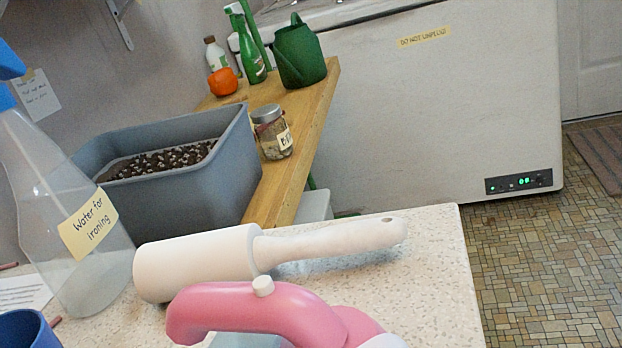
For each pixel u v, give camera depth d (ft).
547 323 4.254
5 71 1.238
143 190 2.106
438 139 5.541
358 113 5.527
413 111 5.412
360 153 5.792
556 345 4.044
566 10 6.386
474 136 5.455
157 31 4.013
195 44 4.646
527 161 5.513
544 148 5.401
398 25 4.954
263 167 2.827
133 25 3.690
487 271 4.999
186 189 2.070
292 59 3.861
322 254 1.193
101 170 2.784
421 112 5.404
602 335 4.007
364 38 5.076
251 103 4.013
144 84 3.702
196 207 2.123
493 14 4.761
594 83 6.815
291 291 0.814
